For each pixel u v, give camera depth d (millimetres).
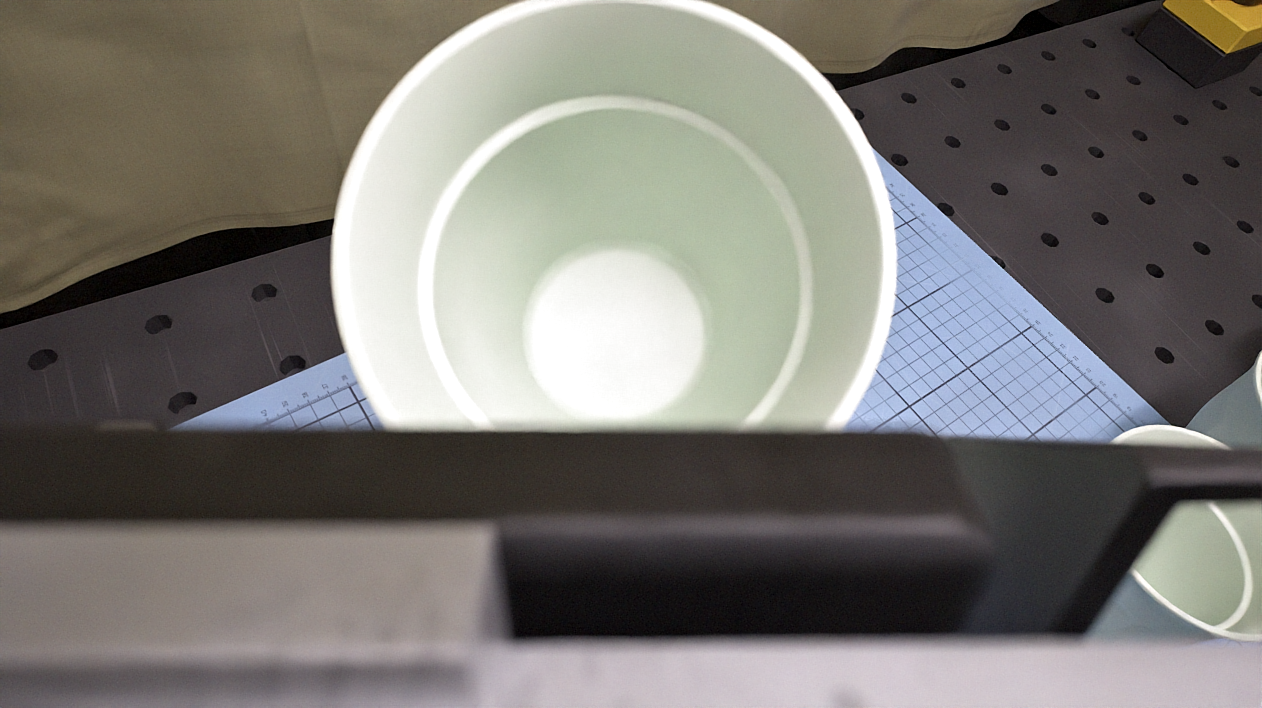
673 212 183
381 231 125
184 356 379
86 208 367
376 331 121
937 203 512
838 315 129
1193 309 492
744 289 178
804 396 128
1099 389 443
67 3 299
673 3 122
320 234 784
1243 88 637
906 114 558
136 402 363
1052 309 475
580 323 203
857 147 121
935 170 529
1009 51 619
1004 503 62
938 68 593
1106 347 464
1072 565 53
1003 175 536
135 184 373
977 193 522
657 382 202
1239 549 321
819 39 544
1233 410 356
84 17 307
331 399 375
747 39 123
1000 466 63
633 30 127
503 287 183
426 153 130
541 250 191
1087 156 560
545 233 186
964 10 581
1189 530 341
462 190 143
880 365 431
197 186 393
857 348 121
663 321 204
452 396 138
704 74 133
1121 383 448
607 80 139
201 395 369
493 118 138
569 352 202
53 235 367
